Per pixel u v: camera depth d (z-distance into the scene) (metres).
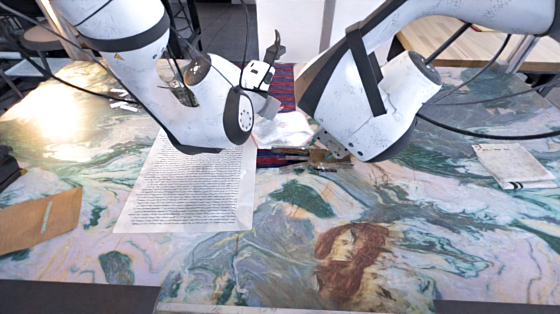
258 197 0.618
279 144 0.725
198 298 0.466
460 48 1.233
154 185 0.639
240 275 0.494
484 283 0.488
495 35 1.347
